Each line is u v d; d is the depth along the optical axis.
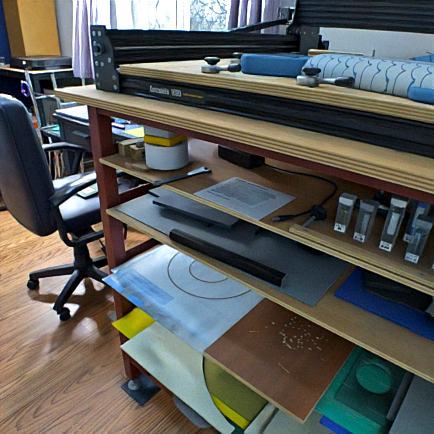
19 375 1.300
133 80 0.714
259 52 1.164
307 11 1.286
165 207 0.882
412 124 0.414
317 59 0.546
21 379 1.285
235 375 0.668
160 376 0.874
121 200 0.941
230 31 1.079
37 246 2.090
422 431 0.560
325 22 1.255
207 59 0.595
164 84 0.662
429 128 0.404
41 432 1.111
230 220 0.815
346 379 0.668
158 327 1.022
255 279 0.662
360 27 1.187
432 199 0.407
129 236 2.228
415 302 0.598
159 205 0.890
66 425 1.139
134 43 0.801
